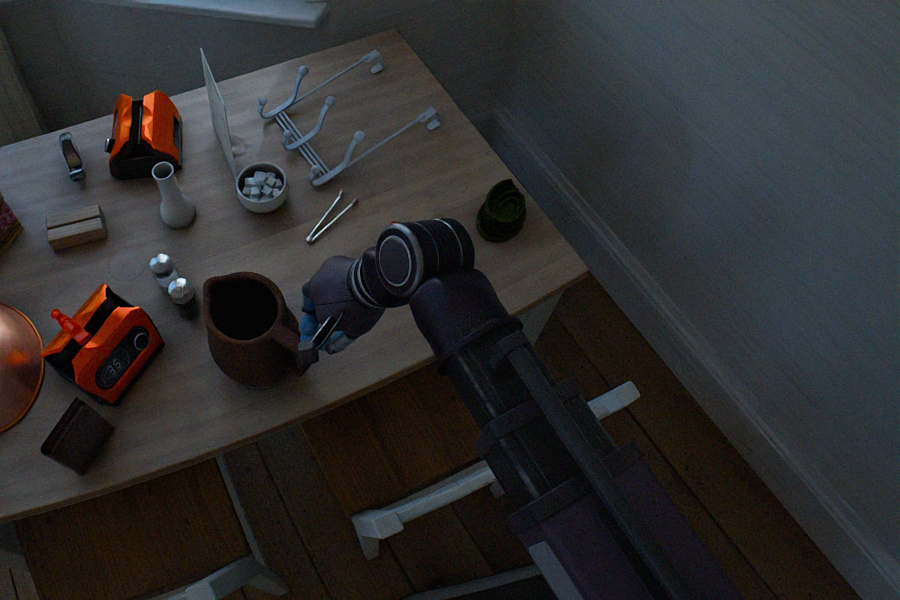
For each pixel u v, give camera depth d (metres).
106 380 0.749
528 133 1.939
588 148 1.679
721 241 1.296
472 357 0.463
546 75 1.774
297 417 0.785
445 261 0.538
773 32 1.068
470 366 0.456
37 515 0.805
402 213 1.076
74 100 1.791
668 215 1.443
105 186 1.069
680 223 1.409
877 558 0.911
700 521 1.176
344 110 1.260
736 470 1.272
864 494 0.972
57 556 0.756
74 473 0.673
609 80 1.533
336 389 0.822
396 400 1.065
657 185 1.457
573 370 1.526
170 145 1.092
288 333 0.729
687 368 1.449
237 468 1.279
